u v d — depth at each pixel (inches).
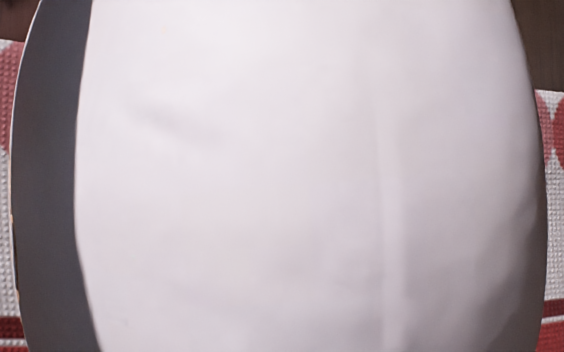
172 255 3.19
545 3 12.02
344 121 3.07
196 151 3.14
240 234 3.09
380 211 3.09
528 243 3.41
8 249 8.79
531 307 3.49
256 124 3.08
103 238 3.34
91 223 3.37
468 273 3.24
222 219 3.11
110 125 3.32
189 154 3.15
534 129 3.47
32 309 3.92
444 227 3.17
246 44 3.13
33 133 3.79
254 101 3.09
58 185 3.54
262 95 3.09
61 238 3.53
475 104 3.27
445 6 3.32
